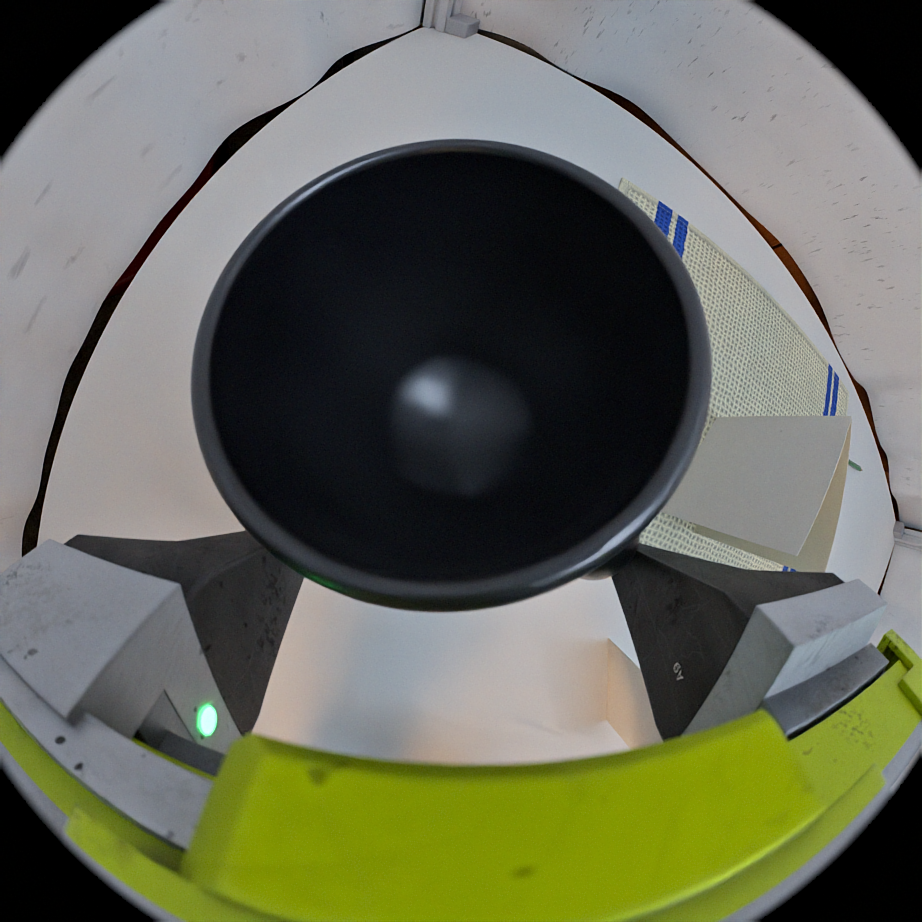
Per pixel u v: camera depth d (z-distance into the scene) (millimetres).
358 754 284
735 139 215
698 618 58
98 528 238
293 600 85
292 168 239
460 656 287
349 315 107
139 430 240
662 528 298
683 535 302
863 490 362
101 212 151
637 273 68
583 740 313
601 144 270
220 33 95
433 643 283
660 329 66
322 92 231
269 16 105
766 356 305
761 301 301
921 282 129
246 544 68
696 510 254
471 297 116
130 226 194
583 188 63
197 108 160
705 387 52
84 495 234
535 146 263
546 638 295
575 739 311
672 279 57
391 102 242
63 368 212
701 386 52
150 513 246
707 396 52
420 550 89
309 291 89
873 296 224
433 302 118
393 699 283
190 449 248
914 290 147
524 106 257
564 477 103
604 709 312
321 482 95
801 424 196
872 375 300
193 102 149
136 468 242
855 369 324
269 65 166
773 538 173
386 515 105
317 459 99
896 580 378
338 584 50
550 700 302
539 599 291
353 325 110
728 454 257
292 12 114
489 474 129
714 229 291
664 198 282
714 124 218
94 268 186
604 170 272
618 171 274
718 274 291
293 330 91
